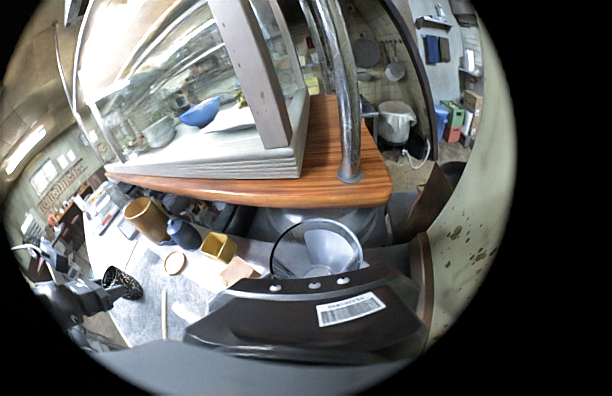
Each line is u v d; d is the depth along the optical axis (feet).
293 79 0.887
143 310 0.548
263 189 0.556
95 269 0.873
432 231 0.325
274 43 0.606
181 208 2.723
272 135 0.481
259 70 0.374
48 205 3.652
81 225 6.133
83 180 7.165
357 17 3.516
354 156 0.388
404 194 1.670
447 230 0.221
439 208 0.540
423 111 3.089
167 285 0.765
